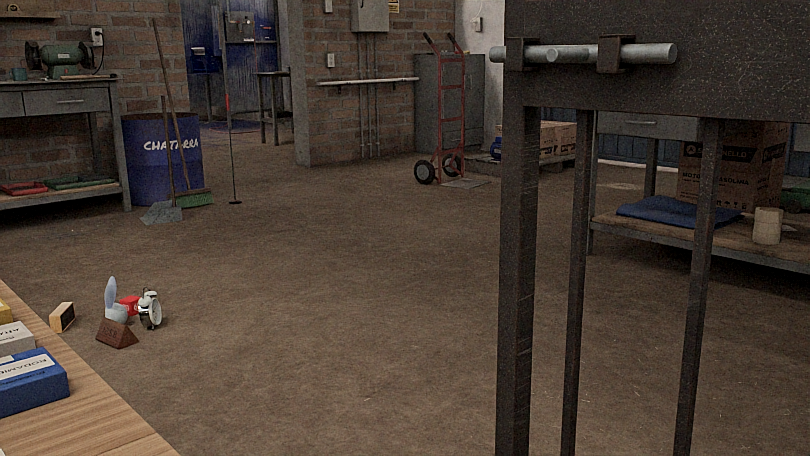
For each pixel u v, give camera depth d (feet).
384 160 21.477
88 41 14.673
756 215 9.631
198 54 32.865
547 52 1.849
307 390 7.008
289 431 6.258
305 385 7.113
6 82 13.113
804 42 1.574
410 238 12.582
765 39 1.635
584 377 7.198
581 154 2.130
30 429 1.571
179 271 10.877
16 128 14.899
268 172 19.648
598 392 6.882
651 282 10.057
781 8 1.597
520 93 2.227
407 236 12.719
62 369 1.708
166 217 13.993
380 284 10.140
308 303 9.420
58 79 14.286
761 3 1.627
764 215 9.511
